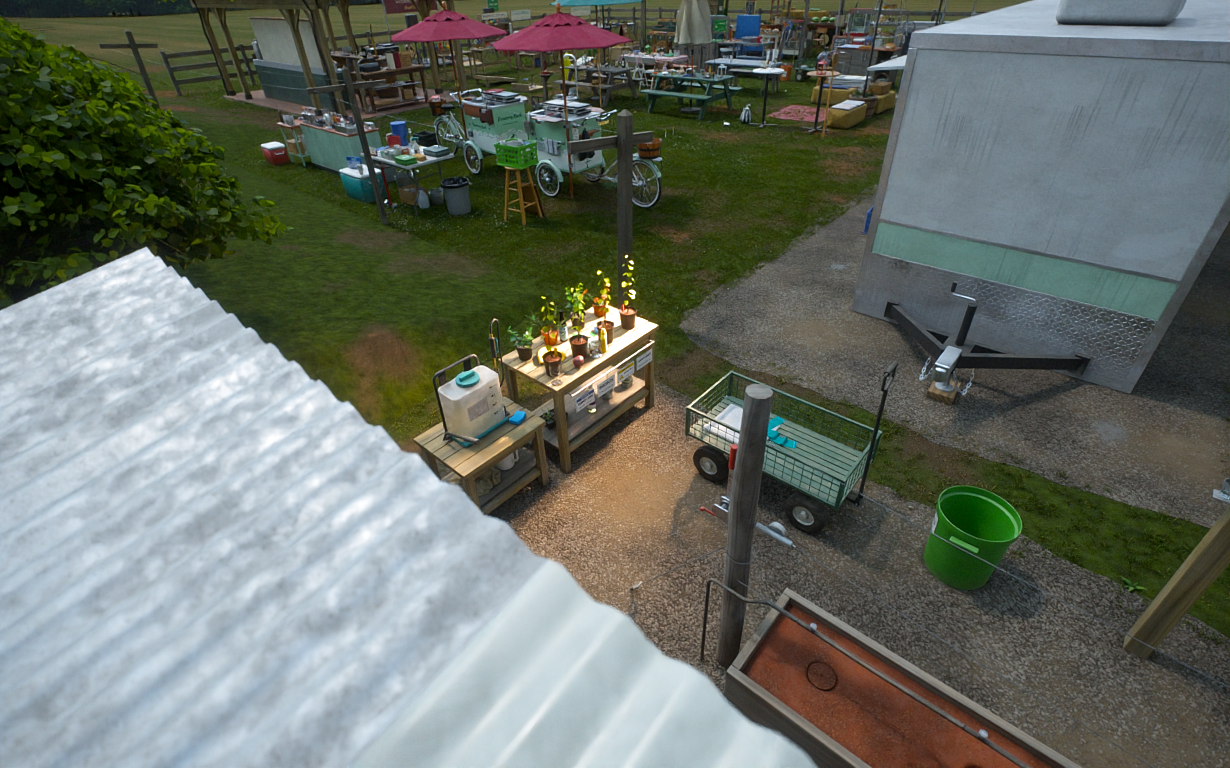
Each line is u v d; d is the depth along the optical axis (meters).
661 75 13.399
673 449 4.131
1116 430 4.137
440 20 8.724
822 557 3.342
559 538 3.517
